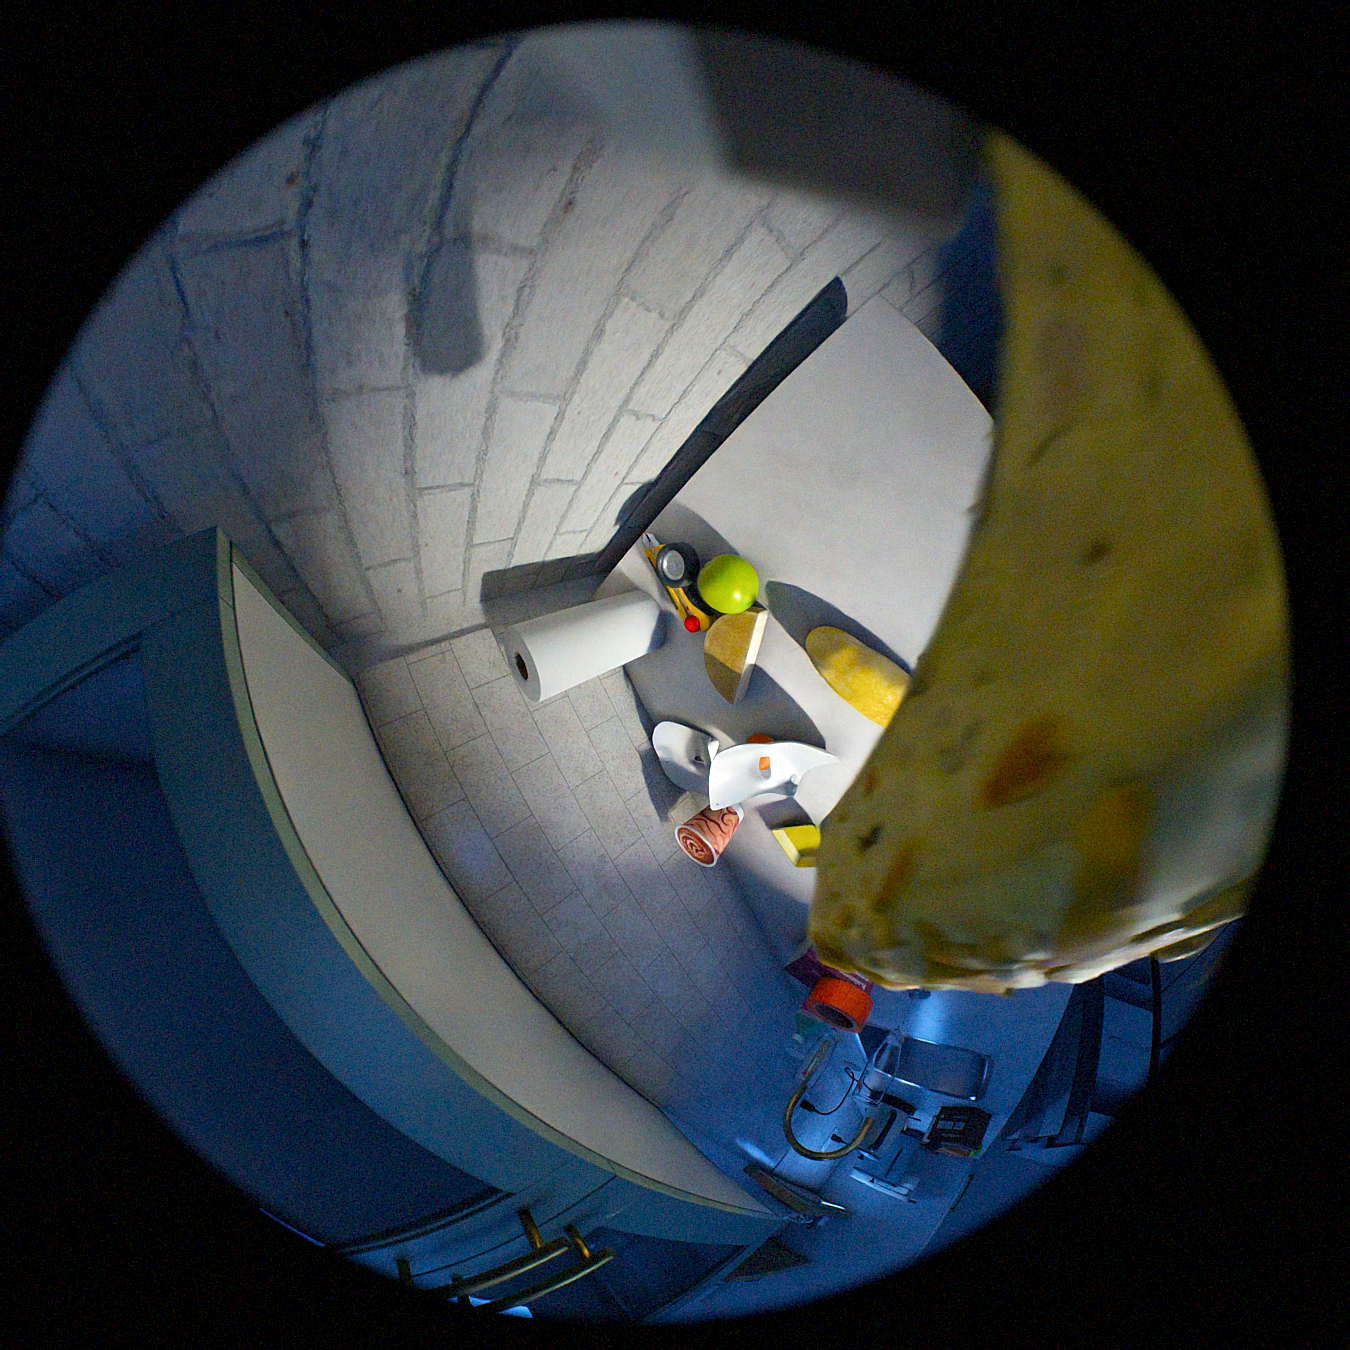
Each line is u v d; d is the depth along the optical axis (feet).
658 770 1.962
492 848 1.336
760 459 0.951
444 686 1.448
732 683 1.321
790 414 0.809
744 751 1.260
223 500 0.383
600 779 1.743
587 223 0.303
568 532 1.502
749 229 0.363
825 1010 1.212
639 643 1.536
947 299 0.552
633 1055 1.231
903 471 0.657
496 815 1.398
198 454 0.261
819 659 0.975
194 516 0.344
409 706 1.331
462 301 0.373
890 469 0.680
